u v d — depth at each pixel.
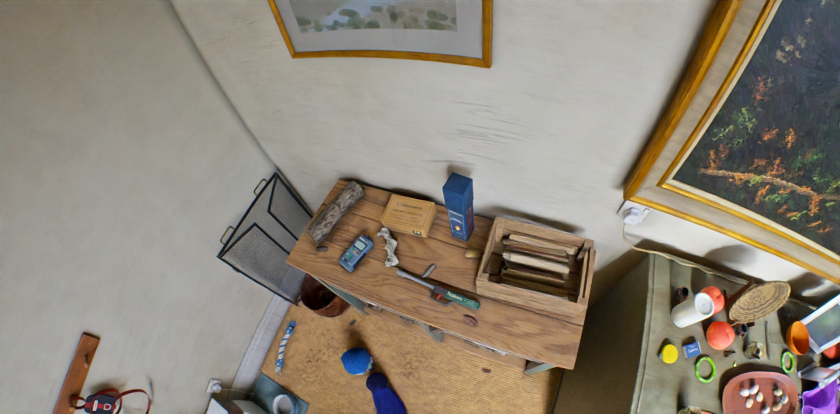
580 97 0.566
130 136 0.546
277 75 0.748
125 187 0.578
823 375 0.509
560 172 0.785
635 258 1.009
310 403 1.417
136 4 0.362
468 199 0.857
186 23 0.564
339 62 0.660
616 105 0.549
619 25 0.405
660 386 0.631
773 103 0.359
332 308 1.499
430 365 1.562
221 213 1.082
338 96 0.778
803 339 0.616
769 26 0.260
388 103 0.755
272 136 1.090
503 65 0.561
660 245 0.891
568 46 0.477
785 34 0.252
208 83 0.799
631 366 0.729
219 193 1.043
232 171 1.083
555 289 0.890
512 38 0.499
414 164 0.972
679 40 0.379
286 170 1.343
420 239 1.043
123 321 0.617
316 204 1.607
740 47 0.312
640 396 0.623
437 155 0.895
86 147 0.389
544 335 0.878
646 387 0.633
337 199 1.043
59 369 0.321
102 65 0.350
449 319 0.904
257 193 1.277
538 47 0.500
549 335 0.877
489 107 0.673
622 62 0.463
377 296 0.938
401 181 1.092
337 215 1.037
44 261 0.296
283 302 1.646
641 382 0.643
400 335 1.644
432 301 0.932
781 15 0.234
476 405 1.456
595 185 0.778
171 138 0.724
